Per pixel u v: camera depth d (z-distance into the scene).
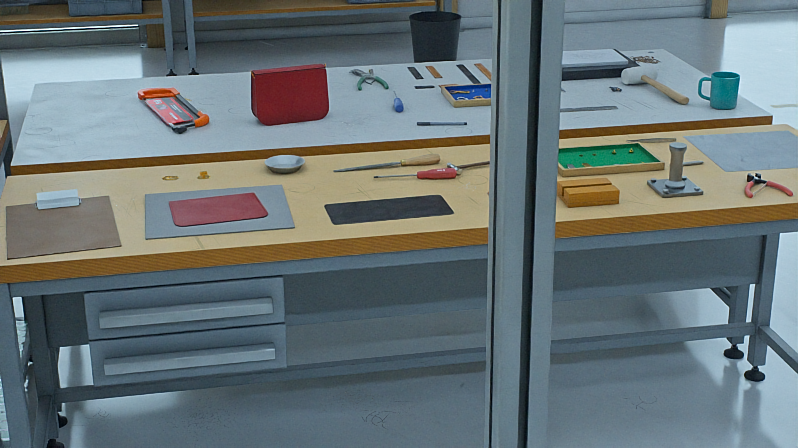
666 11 8.137
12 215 2.795
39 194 2.856
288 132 3.367
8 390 2.653
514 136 0.859
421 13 6.882
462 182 2.984
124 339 2.661
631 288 3.465
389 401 3.533
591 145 3.176
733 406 3.495
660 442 3.321
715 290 3.838
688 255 3.460
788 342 3.855
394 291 3.330
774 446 3.300
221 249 2.616
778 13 8.255
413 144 3.307
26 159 3.170
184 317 2.631
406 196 2.898
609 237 2.797
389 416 3.456
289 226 2.717
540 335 0.921
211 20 7.039
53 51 7.441
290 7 7.124
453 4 7.762
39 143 3.292
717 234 2.847
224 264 2.630
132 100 3.670
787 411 3.468
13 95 6.546
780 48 7.363
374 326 3.979
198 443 3.335
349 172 3.058
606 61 3.886
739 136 3.298
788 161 3.105
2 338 2.608
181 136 3.341
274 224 2.729
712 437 3.343
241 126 3.422
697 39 7.597
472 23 7.918
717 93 3.517
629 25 7.973
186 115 3.478
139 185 2.982
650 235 2.815
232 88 3.787
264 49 7.457
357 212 2.797
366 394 3.572
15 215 2.795
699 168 3.064
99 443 3.340
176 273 2.633
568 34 7.756
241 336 2.709
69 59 7.257
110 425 3.426
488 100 3.585
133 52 7.407
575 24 8.016
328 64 7.111
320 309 3.308
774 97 6.396
